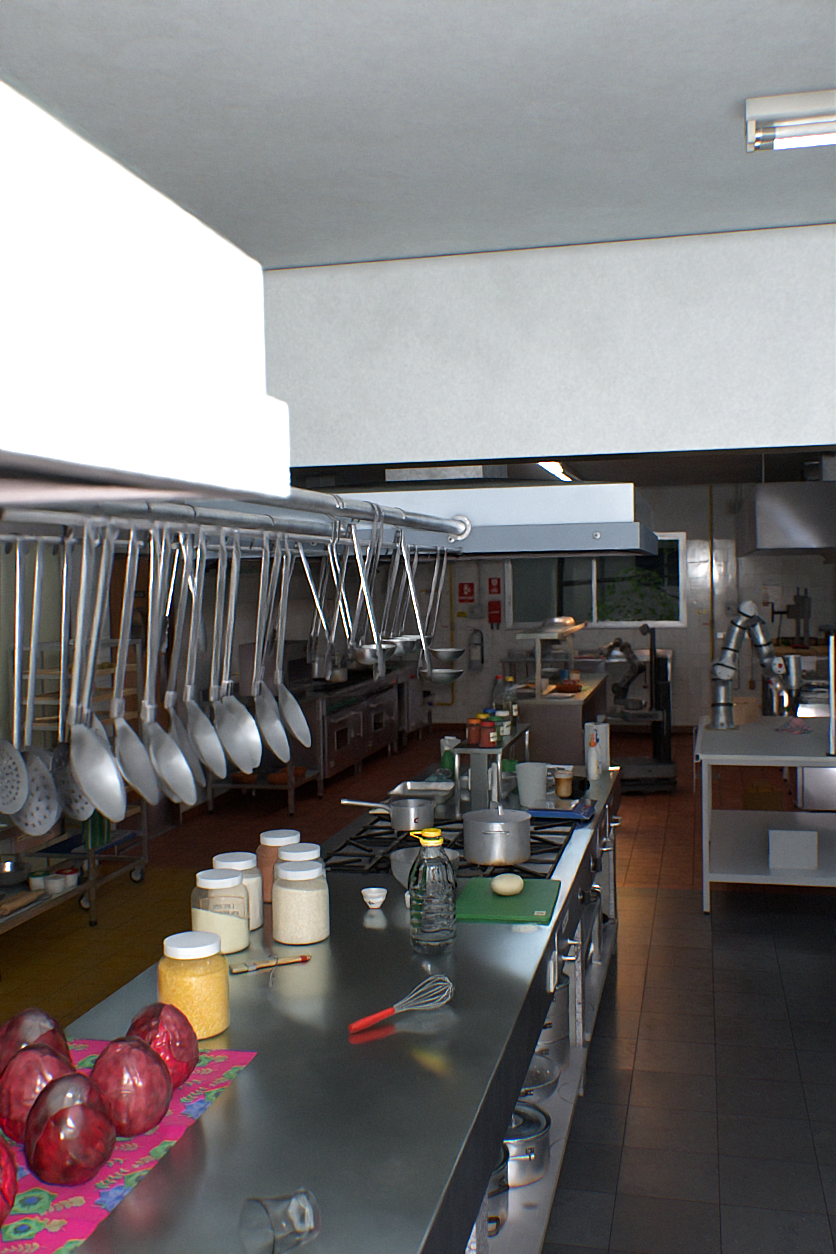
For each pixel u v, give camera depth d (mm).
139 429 703
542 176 2890
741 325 3391
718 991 5199
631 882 7055
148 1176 1887
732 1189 3533
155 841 8417
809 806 8352
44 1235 1720
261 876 3238
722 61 2257
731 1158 3720
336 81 2314
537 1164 3245
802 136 2439
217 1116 2093
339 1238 1699
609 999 5127
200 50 2168
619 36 2144
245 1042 2426
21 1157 1956
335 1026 2503
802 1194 3497
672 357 3439
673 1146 3805
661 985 5288
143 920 6459
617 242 3459
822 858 6620
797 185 2995
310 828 8754
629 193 3032
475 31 2113
